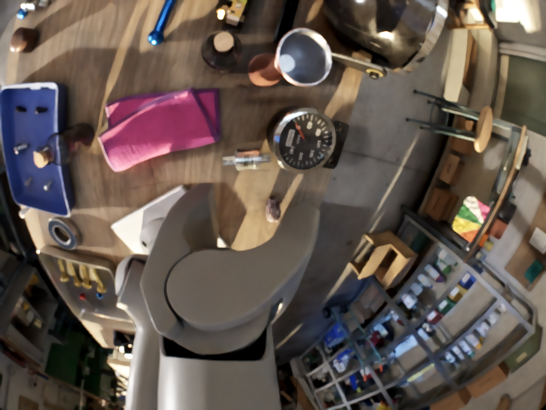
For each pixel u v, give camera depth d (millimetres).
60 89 149
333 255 1739
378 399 1296
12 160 147
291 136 235
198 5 182
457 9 824
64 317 1060
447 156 1421
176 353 87
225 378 56
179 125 228
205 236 157
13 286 546
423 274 1607
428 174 1717
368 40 170
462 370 813
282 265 99
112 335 386
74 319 1177
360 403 1482
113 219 260
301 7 213
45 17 102
